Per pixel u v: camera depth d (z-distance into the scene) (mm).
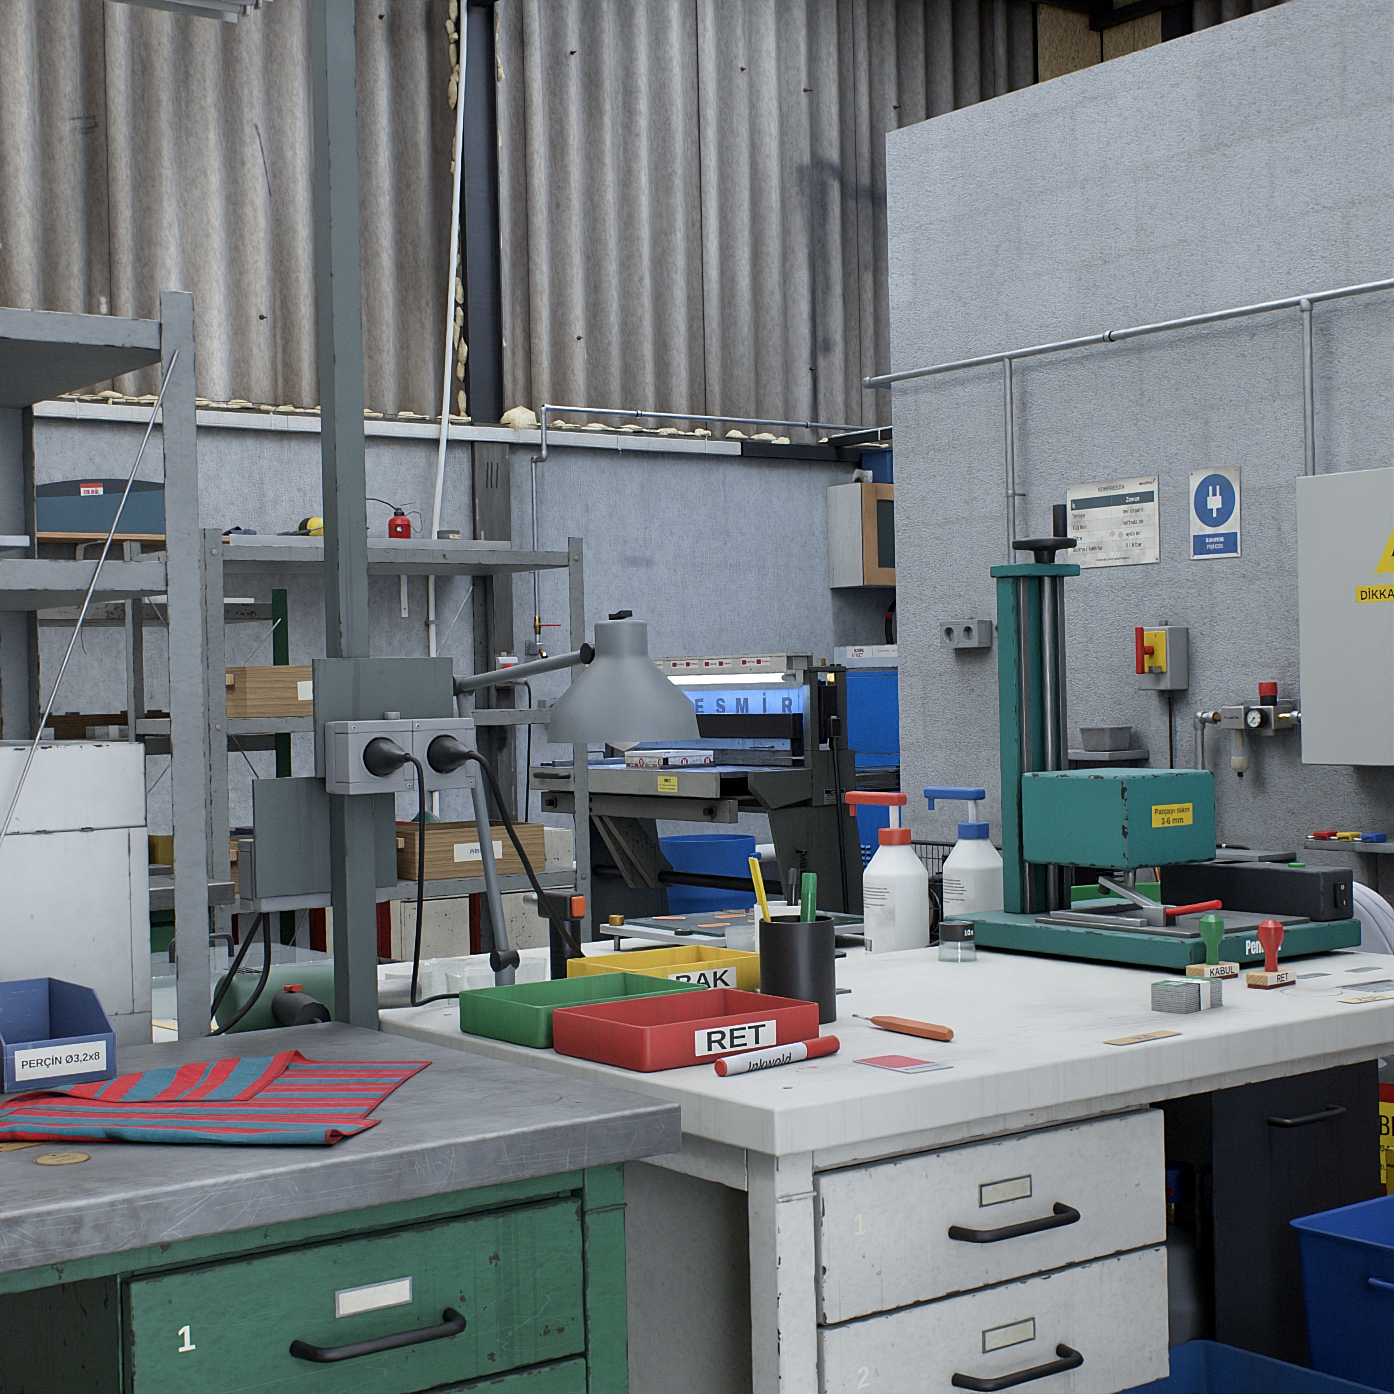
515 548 8791
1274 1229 2850
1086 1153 1983
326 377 2236
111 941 2171
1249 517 5018
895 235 5971
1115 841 2543
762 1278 1793
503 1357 1698
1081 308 5424
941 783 5871
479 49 8750
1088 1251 1983
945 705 5852
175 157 8002
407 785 2199
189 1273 1547
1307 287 4874
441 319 8696
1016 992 2324
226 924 4129
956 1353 1886
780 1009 1978
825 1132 1755
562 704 2077
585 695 2065
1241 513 5037
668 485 9243
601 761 7943
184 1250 1548
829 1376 1801
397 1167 1604
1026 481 5590
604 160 9116
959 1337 1888
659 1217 1982
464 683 2341
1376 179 4722
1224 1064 2041
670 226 9330
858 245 9955
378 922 5367
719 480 9403
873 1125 1785
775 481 9585
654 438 9154
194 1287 1548
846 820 7347
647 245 9236
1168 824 2573
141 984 2189
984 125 5684
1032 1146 1942
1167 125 5189
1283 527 4941
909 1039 2037
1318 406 4857
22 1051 1875
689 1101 1818
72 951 2148
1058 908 2761
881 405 10061
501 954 2288
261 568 4436
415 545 4470
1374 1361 2625
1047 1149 1953
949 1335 1881
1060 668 2756
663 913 8349
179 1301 1541
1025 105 5563
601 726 2045
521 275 8914
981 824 2903
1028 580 2735
